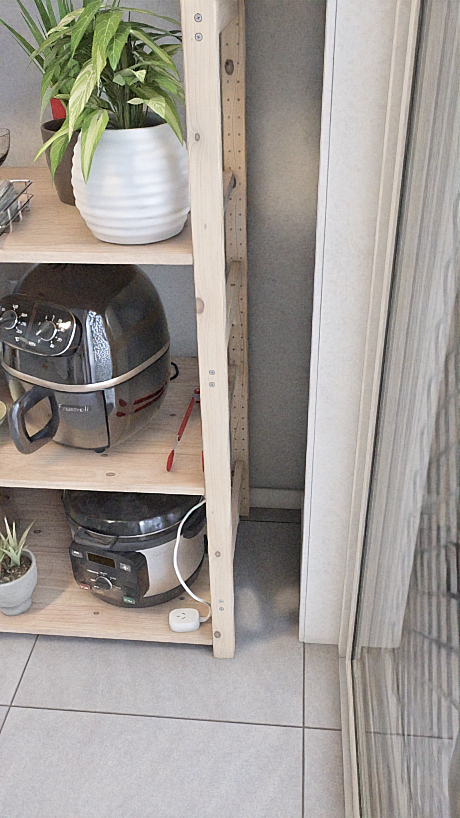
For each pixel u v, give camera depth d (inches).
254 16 53.38
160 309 54.47
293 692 58.95
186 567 63.01
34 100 58.11
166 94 40.06
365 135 39.99
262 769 53.54
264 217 61.45
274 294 65.18
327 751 54.60
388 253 40.41
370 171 41.01
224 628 59.94
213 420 48.72
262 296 65.40
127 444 56.84
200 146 39.08
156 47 39.43
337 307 45.71
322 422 50.52
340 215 42.53
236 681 59.96
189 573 63.75
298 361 68.66
